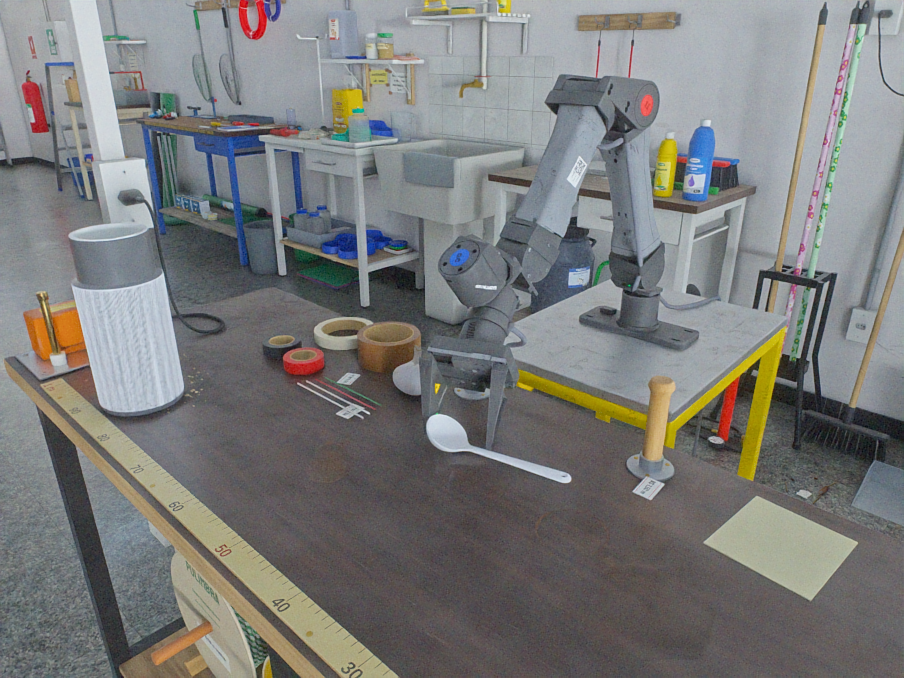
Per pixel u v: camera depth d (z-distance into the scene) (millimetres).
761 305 2683
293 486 756
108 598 1265
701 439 2470
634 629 568
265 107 4701
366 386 981
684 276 2354
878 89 2204
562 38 2951
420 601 598
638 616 581
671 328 1102
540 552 656
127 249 828
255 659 1185
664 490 748
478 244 805
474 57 3310
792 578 620
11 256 4696
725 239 2707
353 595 604
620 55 2789
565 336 1097
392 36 3520
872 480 2228
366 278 3669
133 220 1173
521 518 704
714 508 718
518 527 690
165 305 892
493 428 795
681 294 1286
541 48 3039
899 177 2217
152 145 5673
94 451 826
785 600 597
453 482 763
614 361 1009
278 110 4603
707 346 1060
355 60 3567
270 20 4240
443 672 529
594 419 893
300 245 4038
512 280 836
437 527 691
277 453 818
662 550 658
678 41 2608
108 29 6088
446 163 2926
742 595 603
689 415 923
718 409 2584
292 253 4749
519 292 3558
